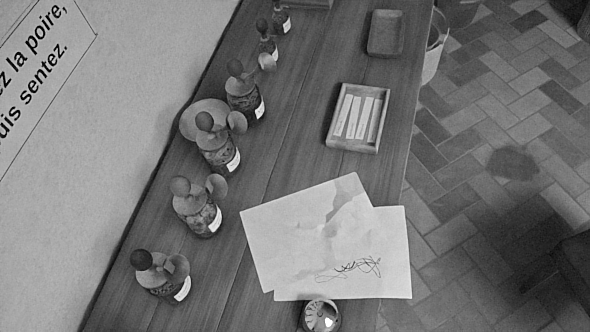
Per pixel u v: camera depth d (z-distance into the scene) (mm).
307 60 1290
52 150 828
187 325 933
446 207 1906
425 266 1786
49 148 820
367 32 1320
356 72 1242
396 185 1043
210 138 1011
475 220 1857
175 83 1218
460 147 2051
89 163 937
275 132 1169
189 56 1264
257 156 1137
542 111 2096
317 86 1233
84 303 993
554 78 2189
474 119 2122
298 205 1047
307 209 1038
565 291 1655
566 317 1603
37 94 767
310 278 953
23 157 763
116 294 989
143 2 1015
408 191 1970
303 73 1265
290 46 1330
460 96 2204
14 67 709
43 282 858
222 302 950
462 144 2058
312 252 982
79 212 932
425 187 1969
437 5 2574
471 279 1731
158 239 1049
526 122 2075
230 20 1478
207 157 1058
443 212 1896
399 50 1255
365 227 996
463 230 1841
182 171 1142
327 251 979
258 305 937
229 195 1087
